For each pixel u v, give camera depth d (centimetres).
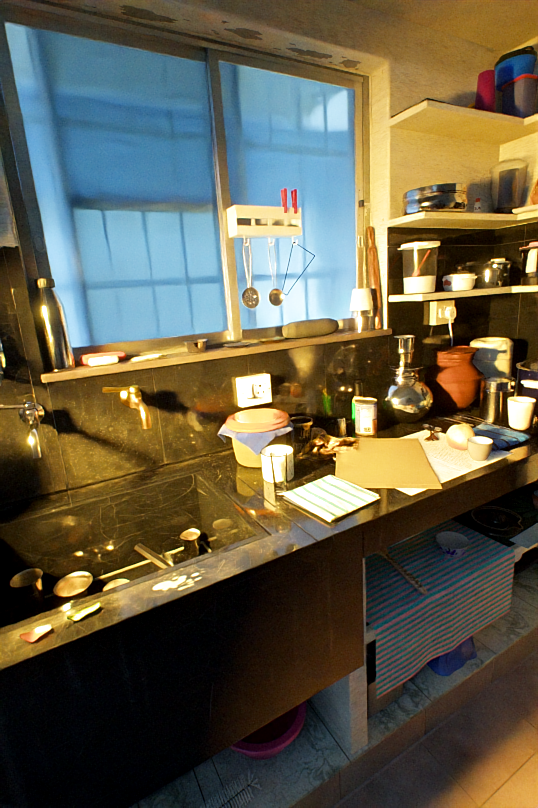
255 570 78.1
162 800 100.6
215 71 123.9
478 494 109.3
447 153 161.3
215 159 130.3
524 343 180.1
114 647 67.4
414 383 148.1
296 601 84.9
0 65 102.1
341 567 89.4
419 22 143.0
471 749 117.0
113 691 68.7
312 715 118.3
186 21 113.4
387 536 94.8
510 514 147.1
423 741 119.9
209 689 78.3
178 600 71.3
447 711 125.0
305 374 147.8
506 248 179.5
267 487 109.7
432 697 121.0
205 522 122.2
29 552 104.5
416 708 118.2
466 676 126.9
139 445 123.7
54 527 106.3
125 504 114.1
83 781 69.1
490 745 117.7
